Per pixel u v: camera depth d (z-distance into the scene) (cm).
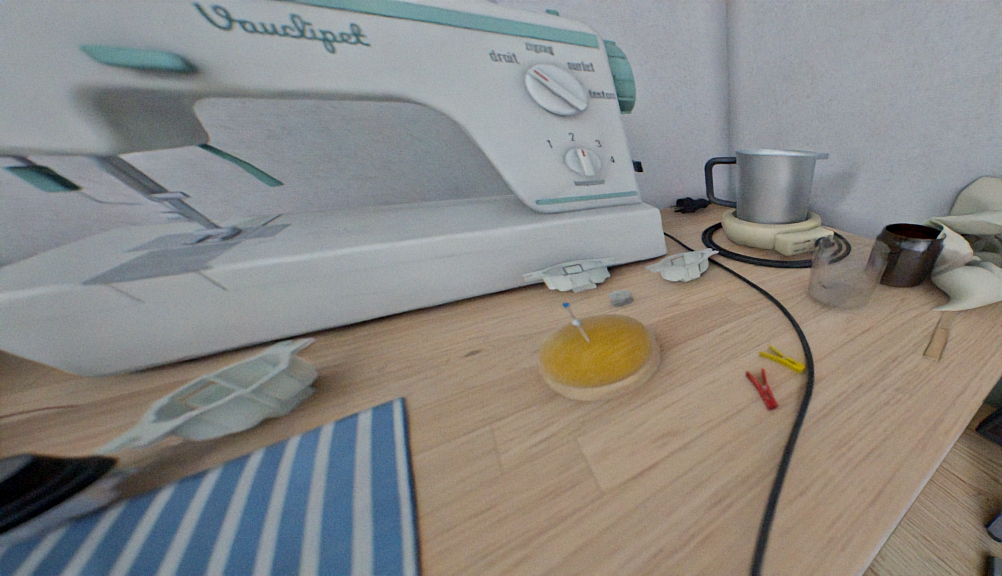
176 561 11.5
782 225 39.4
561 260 30.4
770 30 45.0
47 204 25.9
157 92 16.4
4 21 13.1
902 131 38.9
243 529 12.4
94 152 15.9
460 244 24.8
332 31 17.7
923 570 28.4
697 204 56.6
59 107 14.7
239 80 16.9
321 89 18.6
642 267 36.0
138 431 13.4
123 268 17.8
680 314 27.4
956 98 33.5
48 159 25.0
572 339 17.6
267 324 21.0
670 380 20.4
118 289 16.9
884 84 37.8
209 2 15.3
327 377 19.8
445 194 40.9
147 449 15.3
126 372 18.8
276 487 13.8
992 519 31.6
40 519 11.9
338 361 21.1
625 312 27.5
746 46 49.1
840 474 15.2
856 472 15.3
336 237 23.0
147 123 17.7
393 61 19.5
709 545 12.5
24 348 16.3
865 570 28.4
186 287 18.2
